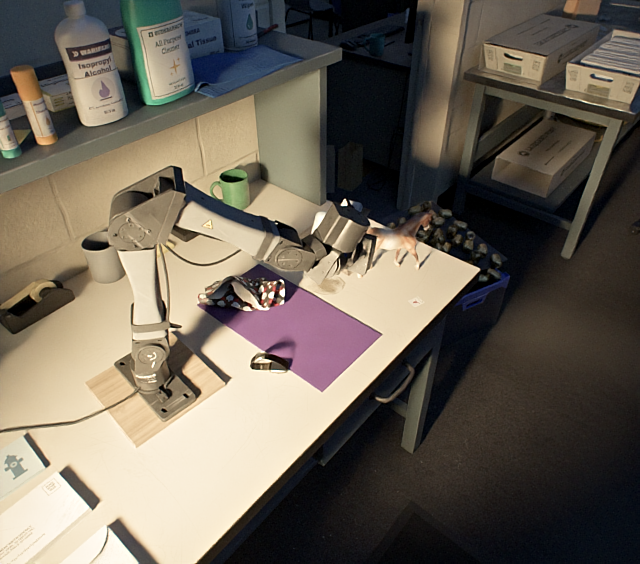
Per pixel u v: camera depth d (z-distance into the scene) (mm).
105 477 882
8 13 958
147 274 823
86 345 1113
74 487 868
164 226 770
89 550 774
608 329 2255
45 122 832
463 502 1664
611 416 1913
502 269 2570
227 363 1075
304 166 1493
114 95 896
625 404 1954
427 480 1721
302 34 5701
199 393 1002
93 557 765
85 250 1208
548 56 2226
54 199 1174
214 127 1443
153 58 924
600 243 2738
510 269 2570
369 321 1169
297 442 934
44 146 846
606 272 2553
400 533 1580
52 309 1183
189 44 1104
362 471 1745
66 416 975
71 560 765
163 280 1278
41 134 839
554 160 2693
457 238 2243
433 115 2538
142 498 854
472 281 1294
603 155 2265
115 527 818
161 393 980
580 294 2429
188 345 1113
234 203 1495
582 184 3209
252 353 1096
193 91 1033
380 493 1686
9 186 792
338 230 880
